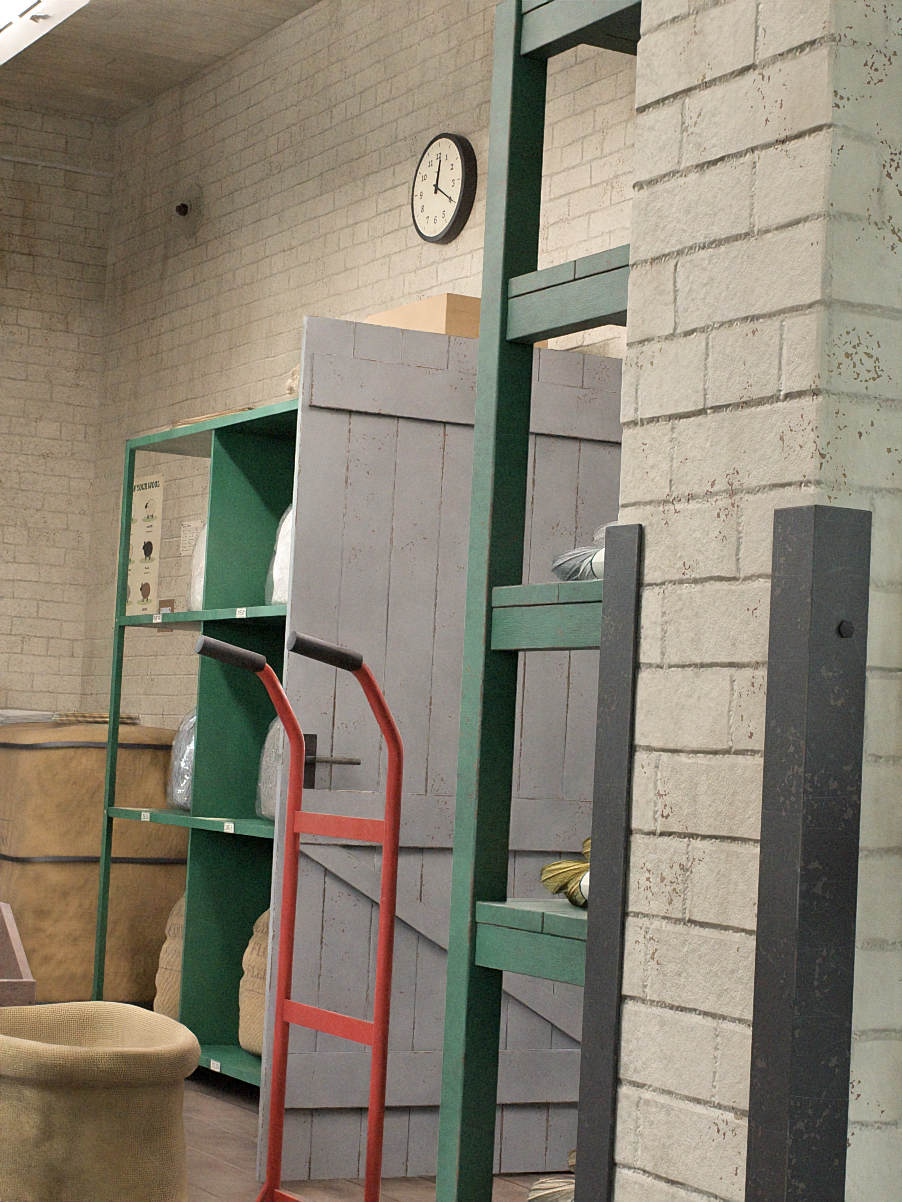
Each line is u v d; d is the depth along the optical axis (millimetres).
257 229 8381
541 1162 5763
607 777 2128
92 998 7514
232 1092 6863
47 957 7737
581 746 5859
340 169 7820
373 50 7672
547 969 2310
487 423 2484
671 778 2051
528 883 5777
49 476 9552
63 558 9569
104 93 9348
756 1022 1907
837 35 1932
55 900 7752
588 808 5841
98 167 9704
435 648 5688
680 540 2069
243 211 8504
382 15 7635
